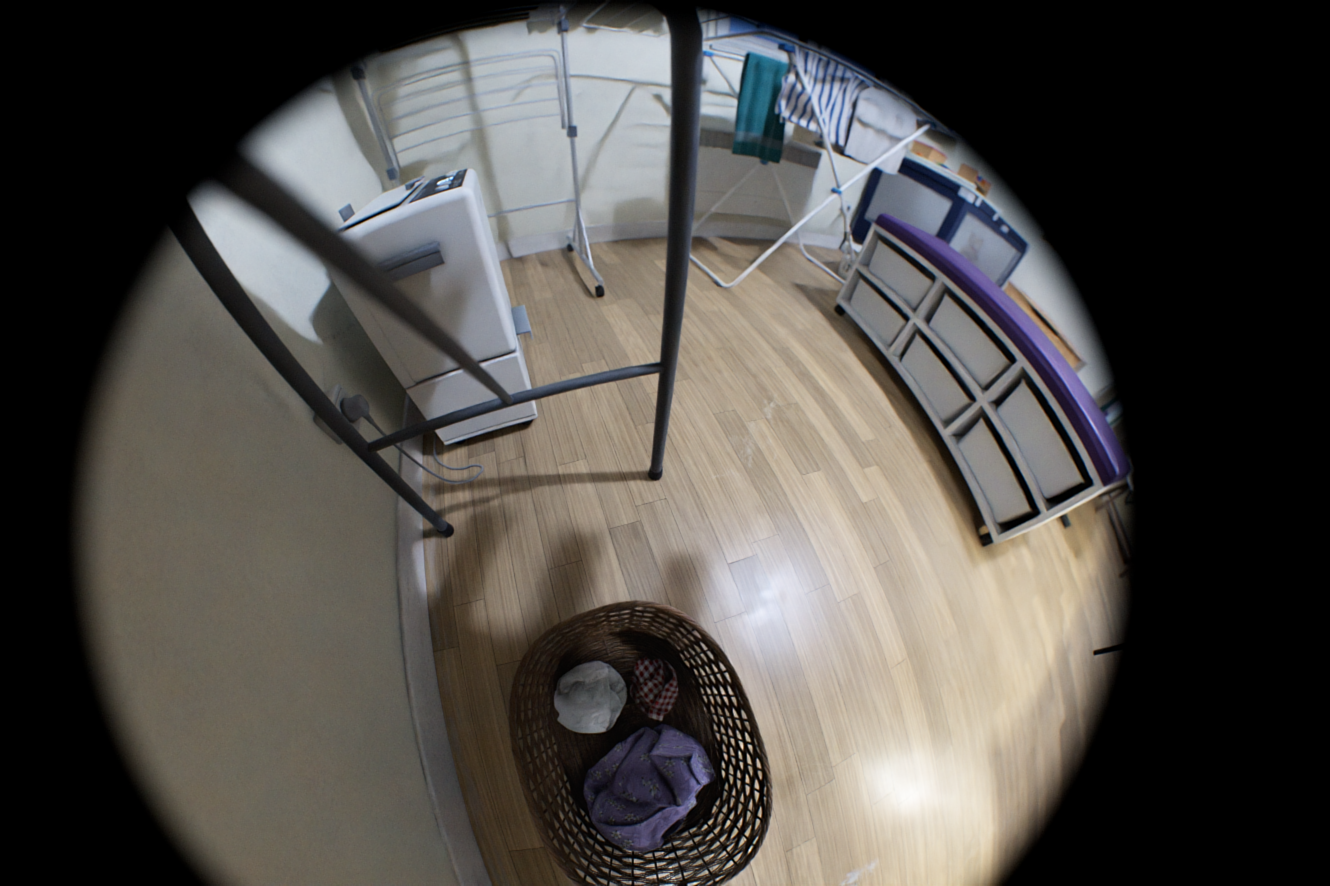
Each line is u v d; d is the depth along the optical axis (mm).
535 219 1059
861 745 440
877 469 672
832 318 951
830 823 386
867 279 785
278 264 255
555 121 669
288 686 232
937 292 514
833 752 443
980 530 589
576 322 922
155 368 109
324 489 374
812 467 678
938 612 521
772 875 358
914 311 631
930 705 446
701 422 735
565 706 471
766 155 683
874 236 634
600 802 401
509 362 548
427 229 292
